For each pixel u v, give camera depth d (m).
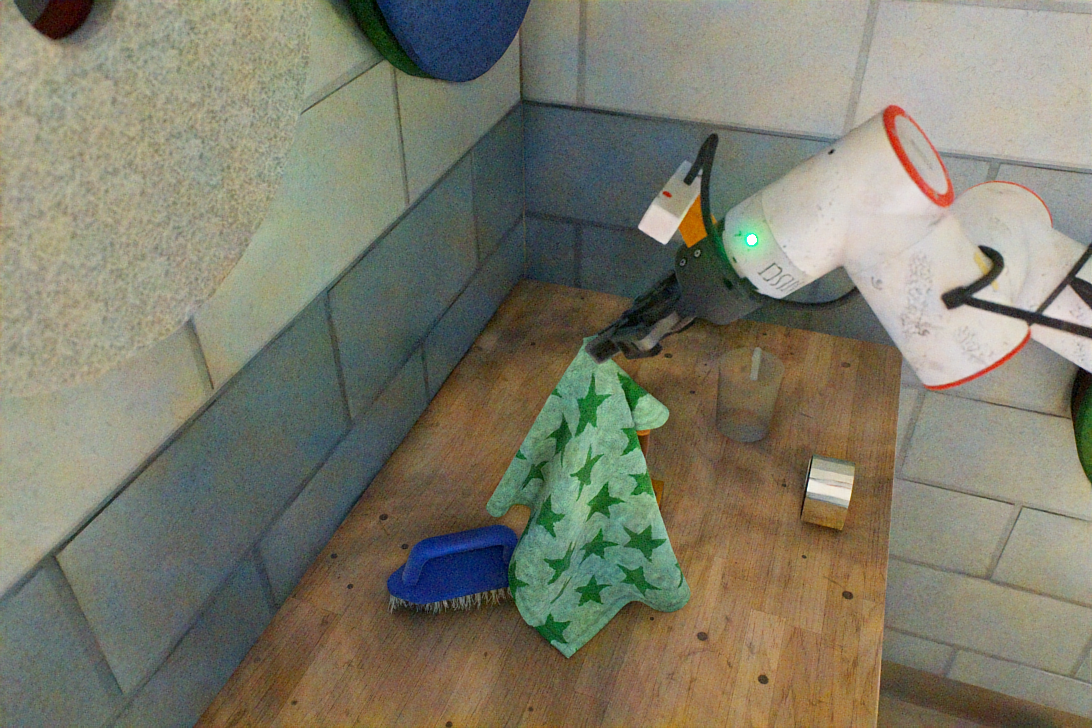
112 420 0.731
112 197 0.580
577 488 0.864
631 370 1.402
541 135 1.480
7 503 0.650
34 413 0.656
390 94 1.050
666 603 0.996
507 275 1.561
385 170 1.074
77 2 0.568
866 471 1.218
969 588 1.715
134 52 0.573
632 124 1.414
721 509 1.164
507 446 1.264
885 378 1.381
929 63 1.218
